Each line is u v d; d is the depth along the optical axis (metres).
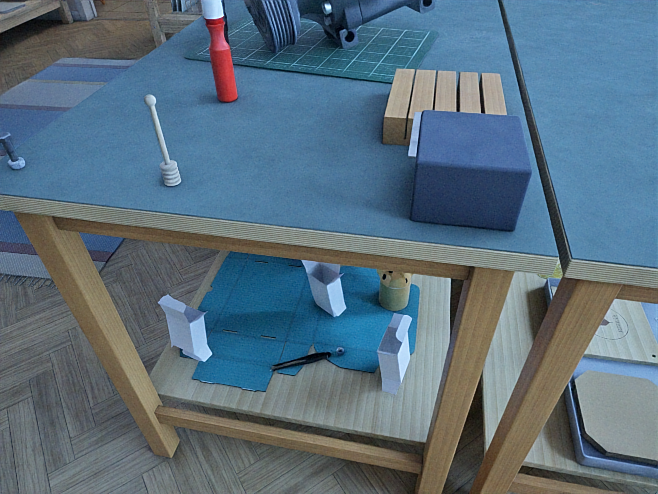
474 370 0.644
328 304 1.096
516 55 0.881
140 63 0.891
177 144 0.648
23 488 1.043
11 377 1.262
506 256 0.471
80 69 2.972
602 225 0.492
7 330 1.386
